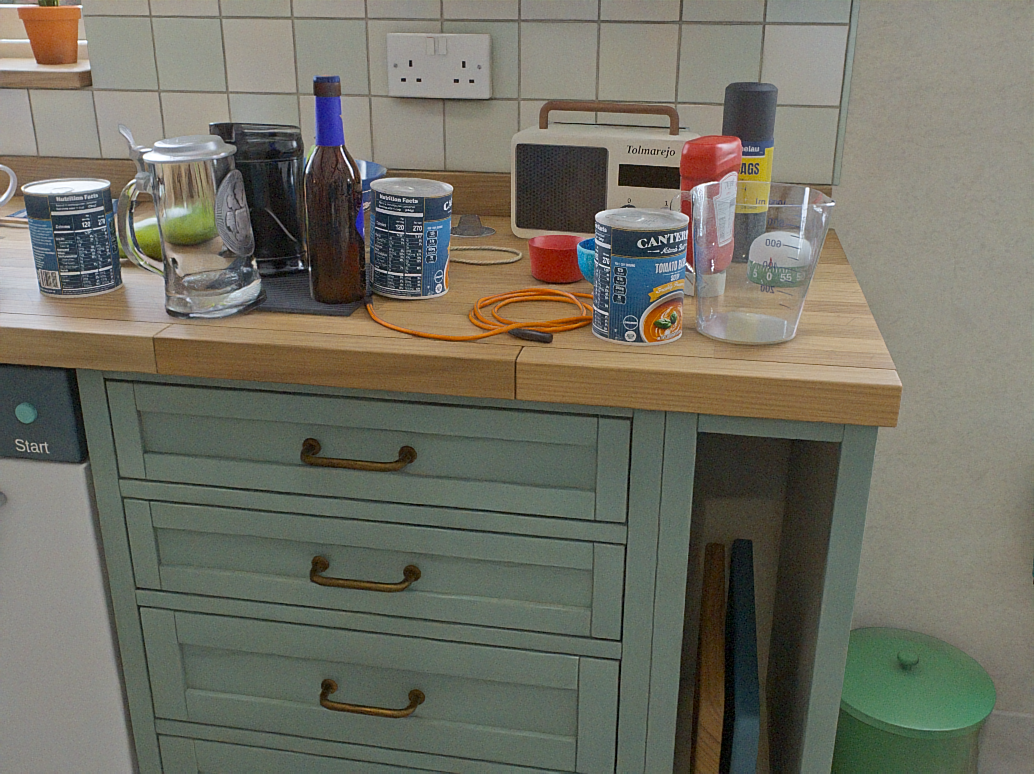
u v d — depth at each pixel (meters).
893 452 1.570
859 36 1.376
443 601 1.089
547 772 1.144
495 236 1.409
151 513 1.118
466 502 1.042
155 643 1.180
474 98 1.462
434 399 1.008
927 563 1.623
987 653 1.660
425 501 1.051
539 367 0.944
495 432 1.009
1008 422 1.522
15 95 1.613
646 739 1.106
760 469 1.604
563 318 1.030
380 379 0.978
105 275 1.138
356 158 1.550
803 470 1.378
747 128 1.217
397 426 1.026
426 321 1.053
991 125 1.386
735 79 1.416
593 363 0.939
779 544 1.643
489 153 1.512
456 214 1.540
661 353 0.965
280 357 0.988
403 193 1.077
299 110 1.543
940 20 1.353
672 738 1.099
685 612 1.717
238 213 1.042
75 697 1.232
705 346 0.984
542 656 1.091
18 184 1.651
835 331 1.029
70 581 1.170
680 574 1.028
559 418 0.992
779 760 1.422
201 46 1.533
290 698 1.182
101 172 1.618
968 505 1.577
